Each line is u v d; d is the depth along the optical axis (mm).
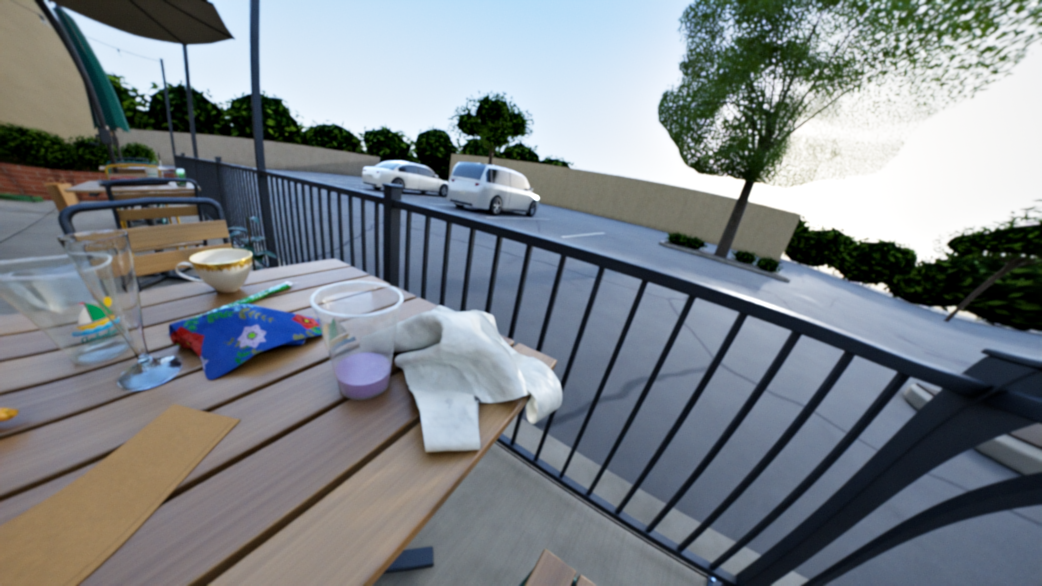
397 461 255
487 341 343
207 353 317
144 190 1407
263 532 179
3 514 143
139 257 660
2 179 3137
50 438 183
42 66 3774
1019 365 307
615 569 767
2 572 124
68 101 4015
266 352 356
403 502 222
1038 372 296
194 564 146
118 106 2947
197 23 2080
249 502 192
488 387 358
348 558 177
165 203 701
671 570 772
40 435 183
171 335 312
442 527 815
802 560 523
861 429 432
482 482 978
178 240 739
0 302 1225
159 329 346
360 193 1110
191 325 314
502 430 324
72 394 221
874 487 419
